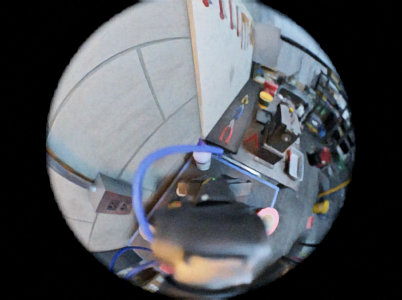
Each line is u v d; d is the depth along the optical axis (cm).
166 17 6.0
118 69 8.4
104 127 11.2
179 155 40.7
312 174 101.5
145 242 22.6
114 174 15.9
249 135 59.2
